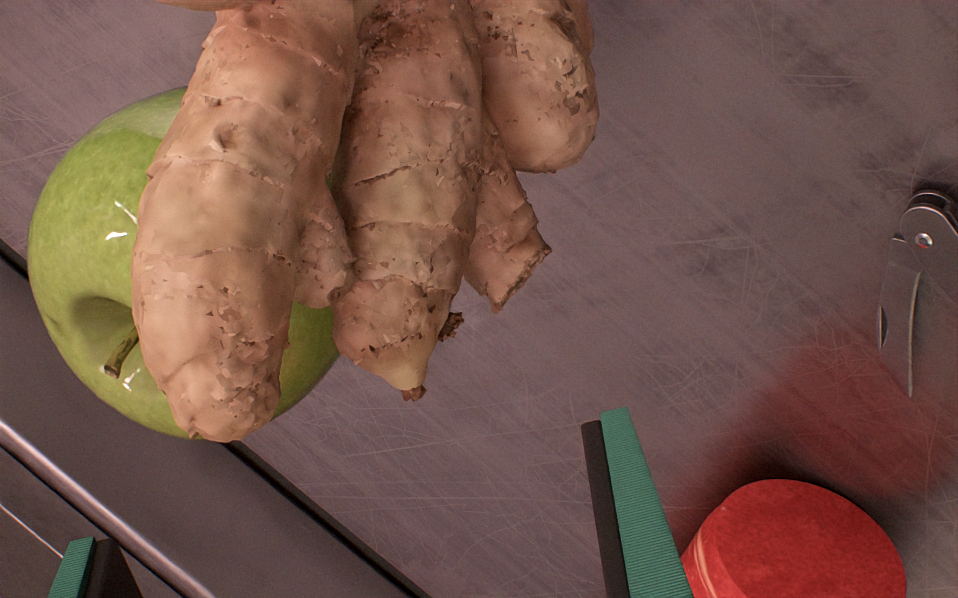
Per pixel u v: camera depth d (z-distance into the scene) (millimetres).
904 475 398
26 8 430
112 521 488
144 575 492
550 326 419
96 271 362
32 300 506
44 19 430
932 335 369
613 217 388
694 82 355
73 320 379
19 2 430
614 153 377
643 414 424
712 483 429
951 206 339
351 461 489
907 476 398
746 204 369
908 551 414
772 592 379
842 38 333
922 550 411
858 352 381
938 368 374
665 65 356
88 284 365
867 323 375
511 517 473
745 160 362
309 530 518
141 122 372
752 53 344
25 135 462
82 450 492
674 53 353
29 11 430
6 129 464
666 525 138
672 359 408
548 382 432
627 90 364
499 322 426
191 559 493
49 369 499
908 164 344
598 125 374
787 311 383
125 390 385
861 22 329
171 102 379
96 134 376
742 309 389
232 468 515
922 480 397
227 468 514
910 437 390
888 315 363
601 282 403
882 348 369
